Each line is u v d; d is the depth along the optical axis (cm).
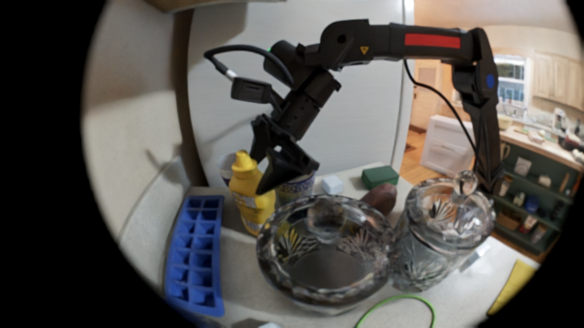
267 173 16.7
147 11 8.9
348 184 38.9
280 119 19.3
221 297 5.2
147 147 14.2
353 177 42.2
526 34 102.9
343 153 48.5
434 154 187.2
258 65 33.1
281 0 26.8
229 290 7.5
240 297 7.1
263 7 30.0
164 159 19.7
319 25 36.9
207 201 22.0
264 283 11.1
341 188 35.5
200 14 23.2
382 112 51.7
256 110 35.2
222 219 21.2
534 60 92.8
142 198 8.1
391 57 19.5
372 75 46.9
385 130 54.1
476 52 16.8
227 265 11.9
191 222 14.9
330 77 21.3
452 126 163.5
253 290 9.3
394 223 24.9
